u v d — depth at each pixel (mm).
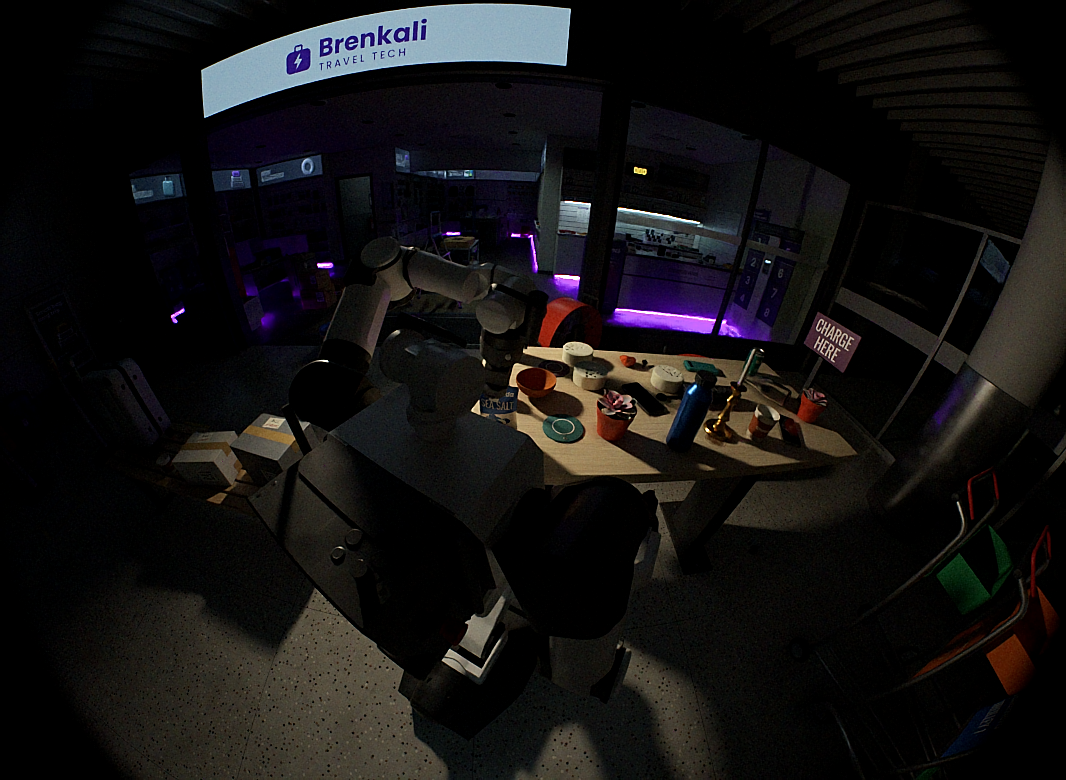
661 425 820
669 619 1114
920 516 1136
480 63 1559
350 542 217
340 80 1498
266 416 1051
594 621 193
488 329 502
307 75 1419
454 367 266
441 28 1379
